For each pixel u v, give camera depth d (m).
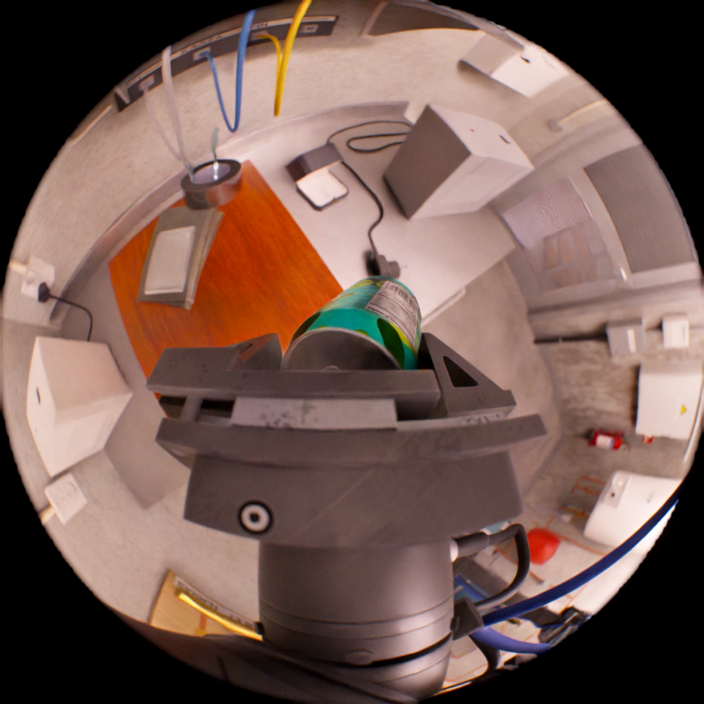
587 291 1.067
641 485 0.354
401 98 0.415
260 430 0.051
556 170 0.745
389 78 0.310
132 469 0.319
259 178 0.397
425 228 0.478
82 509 0.126
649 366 0.612
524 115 0.559
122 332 0.330
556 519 1.097
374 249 0.426
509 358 1.625
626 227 0.506
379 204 0.450
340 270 0.434
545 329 1.571
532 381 1.694
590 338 1.120
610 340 0.912
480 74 0.269
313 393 0.058
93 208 0.179
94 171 0.107
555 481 1.447
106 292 0.315
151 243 0.318
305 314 0.415
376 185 0.456
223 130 0.291
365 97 0.378
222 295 0.383
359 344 0.103
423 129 0.278
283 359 0.111
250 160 0.394
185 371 0.062
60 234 0.120
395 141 0.475
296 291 0.412
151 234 0.342
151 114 0.079
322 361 0.110
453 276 0.488
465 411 0.083
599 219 0.682
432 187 0.351
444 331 1.491
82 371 0.200
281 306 0.406
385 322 0.107
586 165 0.509
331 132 0.437
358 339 0.102
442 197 0.383
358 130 0.453
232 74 0.145
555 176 0.785
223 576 0.389
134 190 0.253
